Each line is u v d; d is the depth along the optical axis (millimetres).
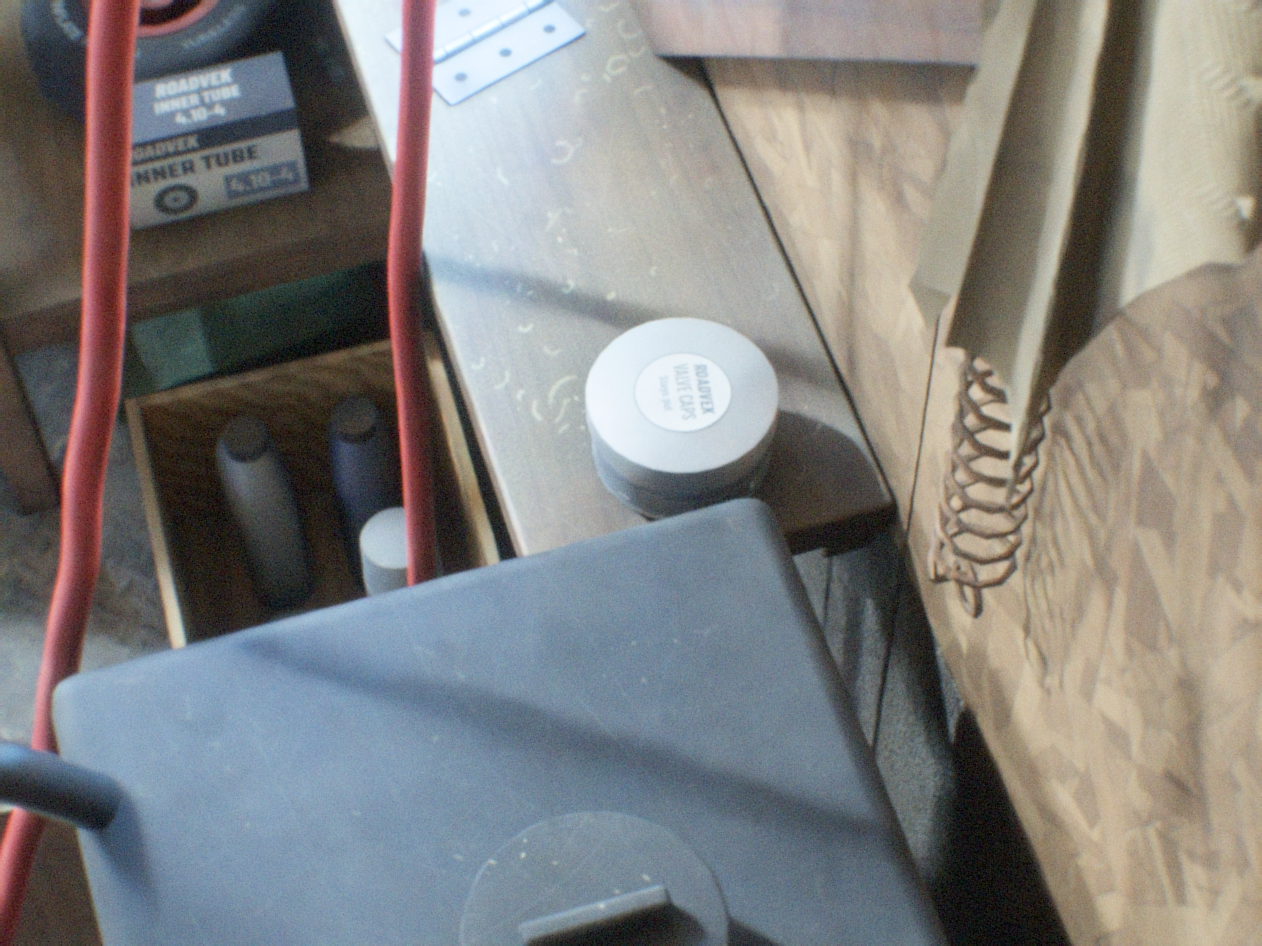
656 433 984
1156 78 503
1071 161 541
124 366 2416
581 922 791
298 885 857
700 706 896
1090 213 555
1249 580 673
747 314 1067
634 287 1076
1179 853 784
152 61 2178
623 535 937
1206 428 676
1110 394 743
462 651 909
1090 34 516
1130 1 503
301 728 891
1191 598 720
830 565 1167
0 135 2241
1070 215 543
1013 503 809
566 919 791
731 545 933
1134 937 851
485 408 1041
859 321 1001
